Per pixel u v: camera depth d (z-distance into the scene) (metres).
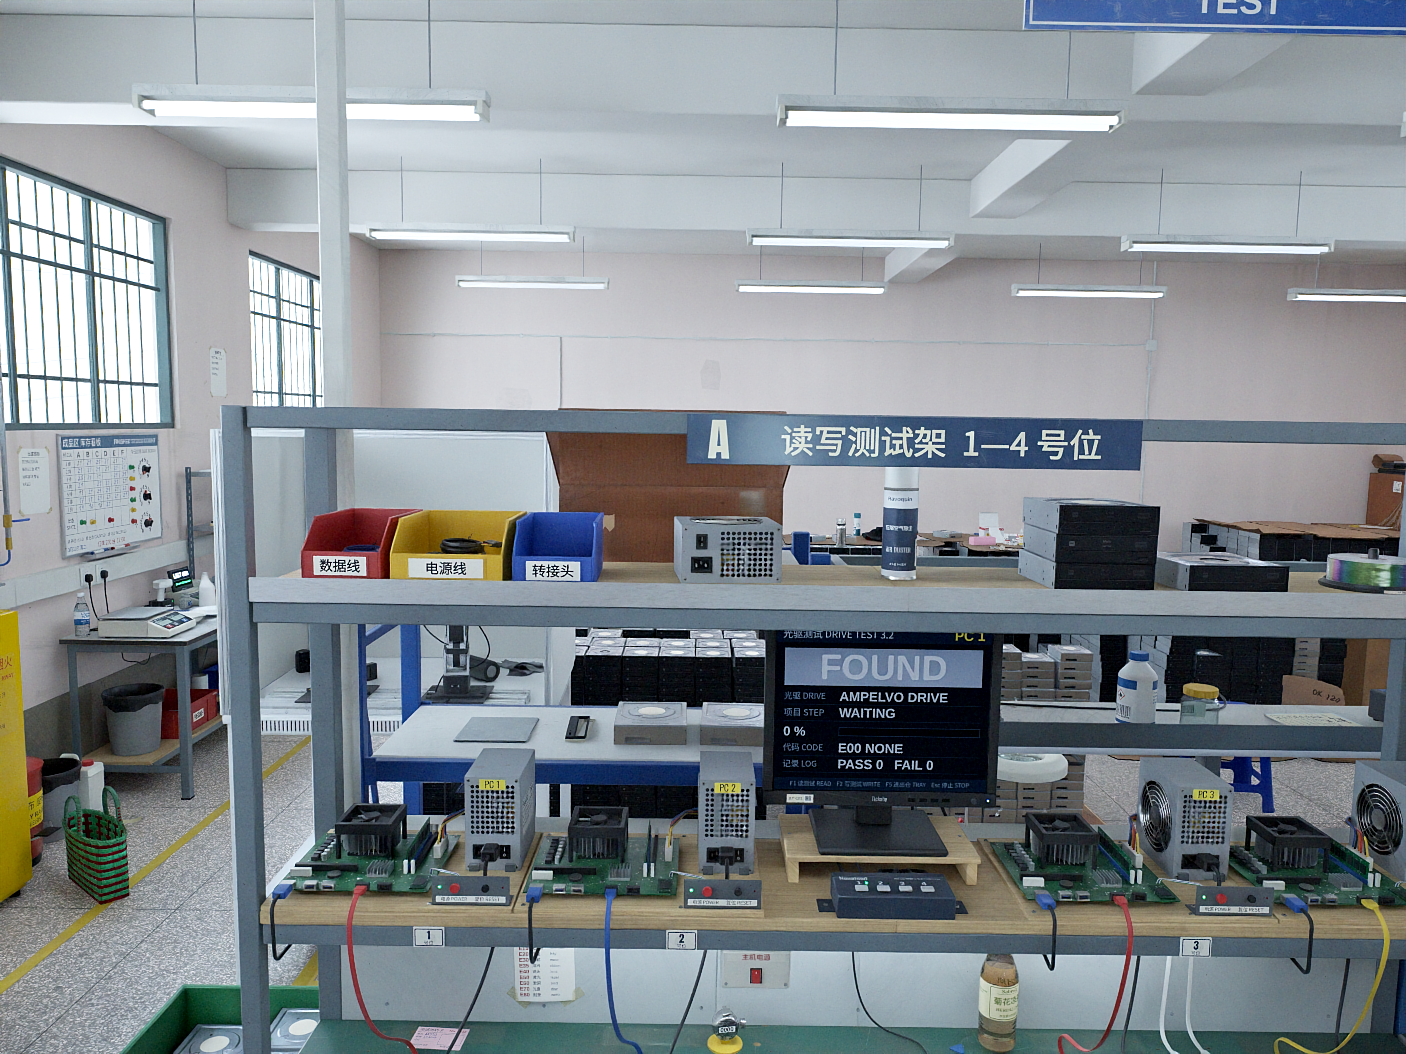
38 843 4.185
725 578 1.521
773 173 6.478
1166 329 9.716
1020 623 1.429
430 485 3.913
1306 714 2.090
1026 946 1.480
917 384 9.766
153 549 5.659
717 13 3.953
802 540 2.246
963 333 9.716
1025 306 9.690
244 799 1.453
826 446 1.399
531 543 1.629
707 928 1.475
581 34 4.068
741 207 6.573
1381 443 1.404
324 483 1.711
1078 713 2.085
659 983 1.806
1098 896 1.516
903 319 9.701
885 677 1.607
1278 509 9.900
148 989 3.294
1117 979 1.806
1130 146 5.732
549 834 1.738
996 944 1.479
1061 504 1.499
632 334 9.711
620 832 1.599
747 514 1.923
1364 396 9.786
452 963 1.801
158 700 5.047
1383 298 8.457
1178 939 1.479
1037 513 1.580
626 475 1.902
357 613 1.426
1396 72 4.089
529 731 2.095
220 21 4.061
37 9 4.016
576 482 1.905
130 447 5.477
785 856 1.644
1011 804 4.601
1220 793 1.589
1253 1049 1.764
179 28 4.063
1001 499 9.885
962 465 1.402
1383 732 1.797
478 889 1.480
